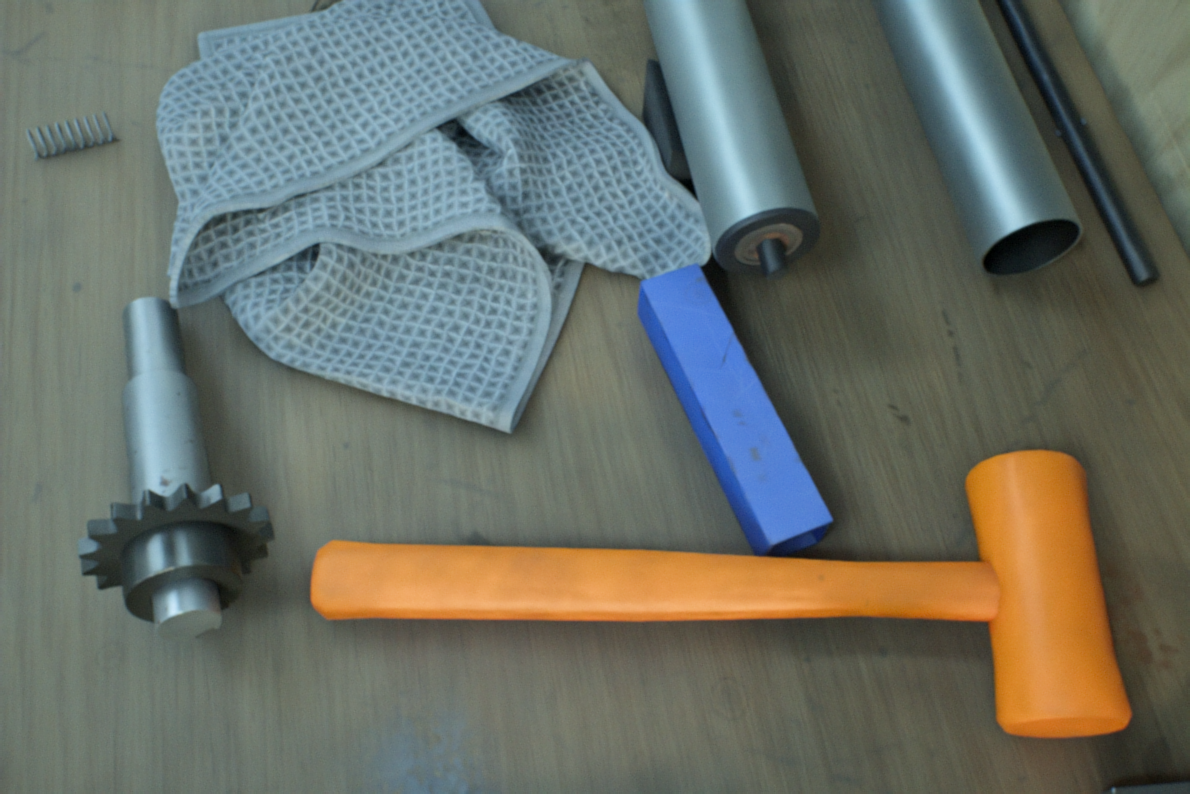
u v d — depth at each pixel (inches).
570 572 17.77
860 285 21.63
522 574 17.77
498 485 19.63
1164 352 21.07
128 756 17.47
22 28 24.25
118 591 18.66
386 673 18.12
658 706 17.95
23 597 18.58
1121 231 21.85
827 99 23.73
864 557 19.14
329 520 19.28
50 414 20.10
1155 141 25.11
